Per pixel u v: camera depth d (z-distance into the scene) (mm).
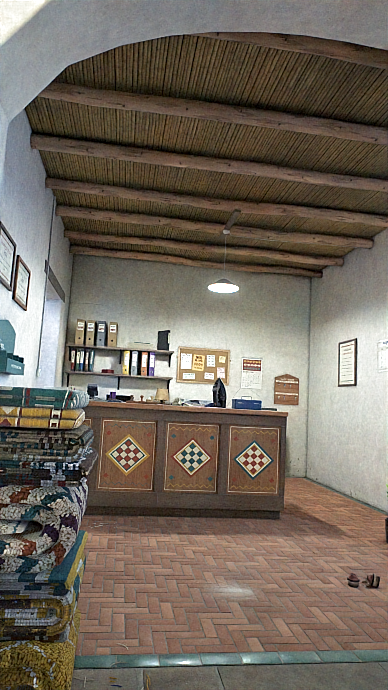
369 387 4880
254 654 1747
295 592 2360
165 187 4139
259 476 3869
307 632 1941
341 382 5492
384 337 4665
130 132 3315
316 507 4428
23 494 1287
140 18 1760
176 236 5366
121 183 4112
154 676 1573
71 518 1301
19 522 1320
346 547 3185
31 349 3923
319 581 2528
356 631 1977
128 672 1587
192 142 3421
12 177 2944
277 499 3854
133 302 6263
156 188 4171
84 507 1620
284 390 6413
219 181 3998
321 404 6029
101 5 1630
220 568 2641
